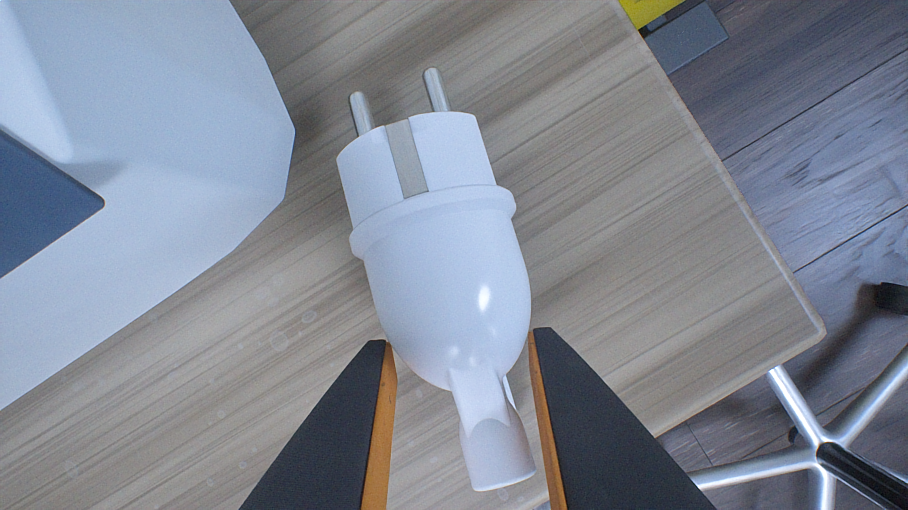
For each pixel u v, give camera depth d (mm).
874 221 894
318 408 132
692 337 168
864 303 894
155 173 101
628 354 169
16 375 143
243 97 128
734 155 909
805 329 166
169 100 101
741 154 908
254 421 176
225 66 125
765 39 909
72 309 124
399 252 135
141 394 179
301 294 176
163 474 178
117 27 86
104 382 179
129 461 179
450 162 137
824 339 897
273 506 111
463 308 130
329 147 176
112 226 104
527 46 173
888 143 895
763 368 168
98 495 179
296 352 176
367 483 114
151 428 178
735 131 910
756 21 910
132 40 89
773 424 900
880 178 895
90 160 85
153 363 179
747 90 909
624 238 170
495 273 134
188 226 127
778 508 897
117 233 107
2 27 68
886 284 862
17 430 181
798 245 901
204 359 178
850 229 896
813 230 900
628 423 121
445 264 132
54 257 98
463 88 174
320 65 177
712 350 168
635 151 170
